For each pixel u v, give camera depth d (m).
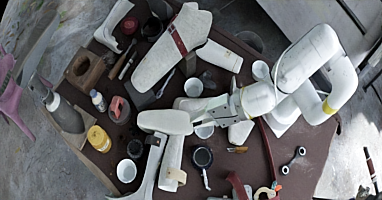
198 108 0.925
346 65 0.545
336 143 1.899
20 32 2.204
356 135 1.931
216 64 1.049
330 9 1.207
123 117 0.946
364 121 1.981
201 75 1.016
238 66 1.021
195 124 0.755
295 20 1.539
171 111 0.904
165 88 1.037
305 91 0.744
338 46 0.544
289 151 0.968
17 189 1.621
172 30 0.836
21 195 1.609
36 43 0.532
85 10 2.271
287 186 0.921
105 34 1.046
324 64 0.592
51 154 1.765
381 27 0.860
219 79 1.061
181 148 0.945
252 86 0.618
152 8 1.117
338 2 1.102
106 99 1.011
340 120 1.018
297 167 0.947
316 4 1.291
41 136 1.808
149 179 0.856
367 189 0.950
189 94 1.029
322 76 1.531
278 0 1.589
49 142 1.797
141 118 0.901
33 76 0.572
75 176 1.724
